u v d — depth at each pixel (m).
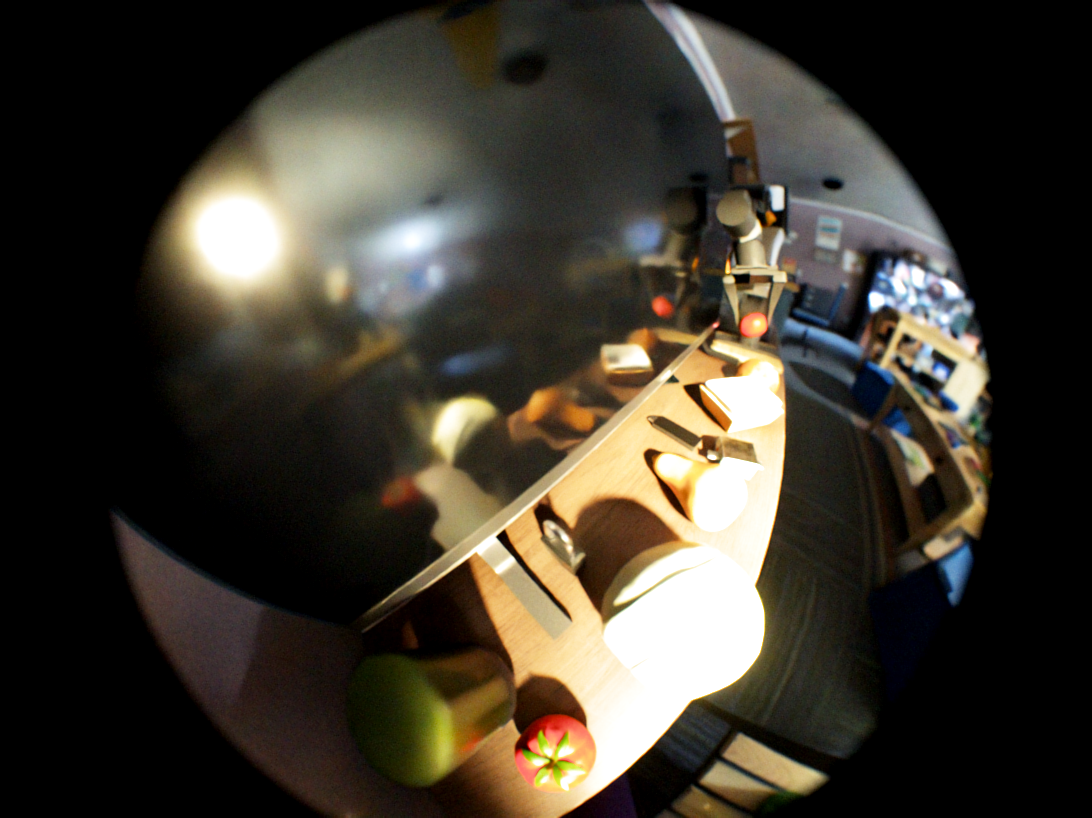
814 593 0.314
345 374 0.062
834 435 0.695
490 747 0.069
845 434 0.664
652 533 0.199
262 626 0.083
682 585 0.087
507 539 0.225
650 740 0.061
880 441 0.501
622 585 0.110
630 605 0.096
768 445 0.236
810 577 0.357
